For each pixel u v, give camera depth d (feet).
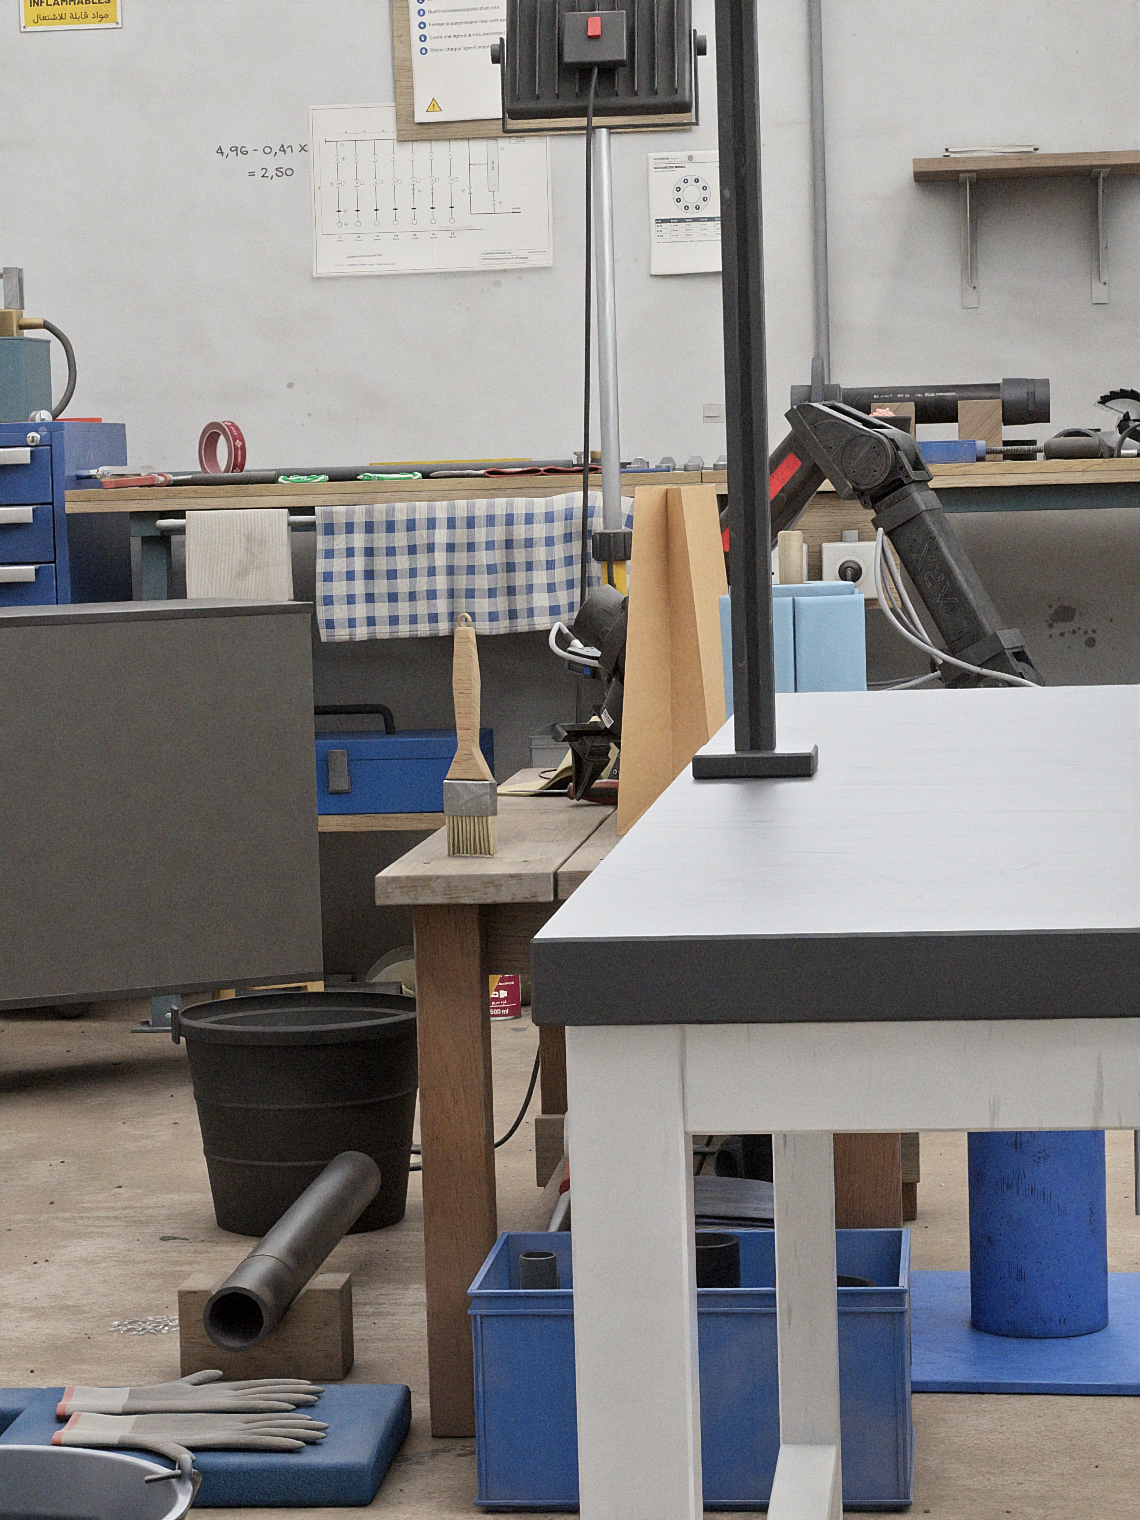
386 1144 14.388
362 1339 12.614
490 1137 11.313
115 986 17.525
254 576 19.243
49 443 19.867
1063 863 4.720
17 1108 17.489
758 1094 4.151
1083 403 21.251
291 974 17.895
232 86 21.598
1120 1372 11.670
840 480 12.288
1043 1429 11.185
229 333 21.710
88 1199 15.220
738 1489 10.383
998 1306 12.198
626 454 21.534
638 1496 4.200
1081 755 6.387
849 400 20.308
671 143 21.372
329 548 19.200
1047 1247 12.123
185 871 17.640
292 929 17.884
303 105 21.566
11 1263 14.017
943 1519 10.271
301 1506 10.595
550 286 21.503
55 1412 11.212
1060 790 5.739
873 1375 10.320
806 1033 4.141
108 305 21.769
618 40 15.650
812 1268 8.283
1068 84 21.124
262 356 21.701
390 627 19.233
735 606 6.179
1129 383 21.217
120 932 17.521
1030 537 21.339
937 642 21.438
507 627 19.174
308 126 21.569
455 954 11.180
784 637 10.948
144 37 21.628
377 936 21.896
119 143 21.690
